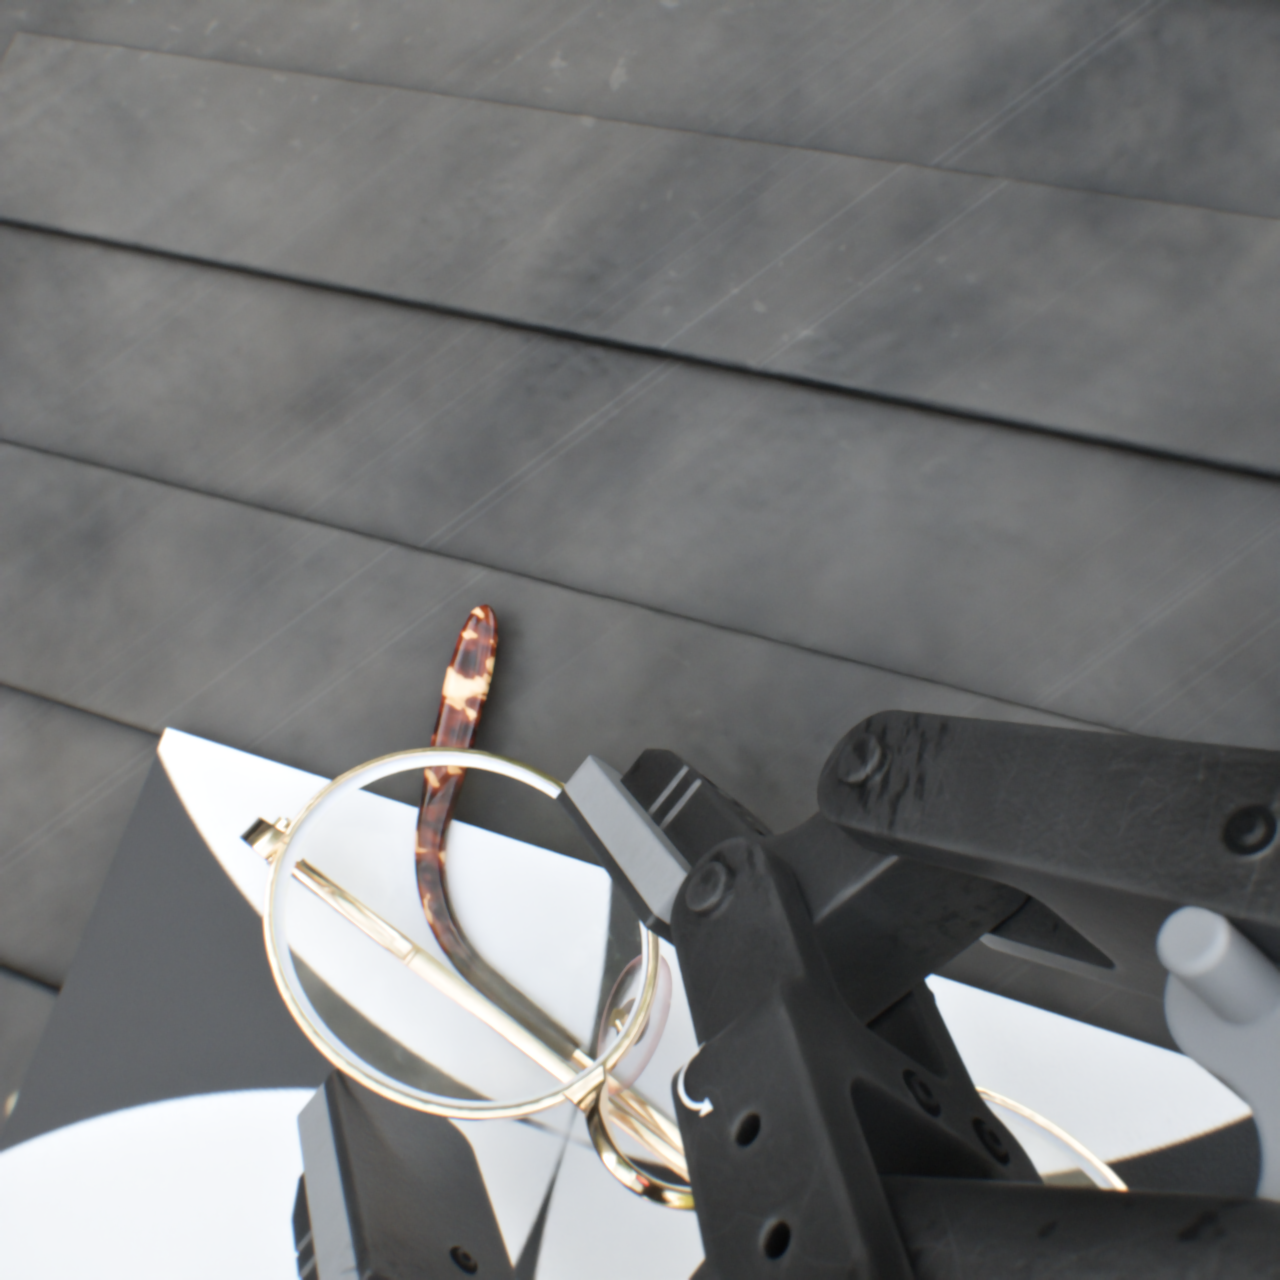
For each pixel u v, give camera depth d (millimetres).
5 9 262
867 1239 81
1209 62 204
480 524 207
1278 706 175
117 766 209
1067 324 193
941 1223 85
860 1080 100
